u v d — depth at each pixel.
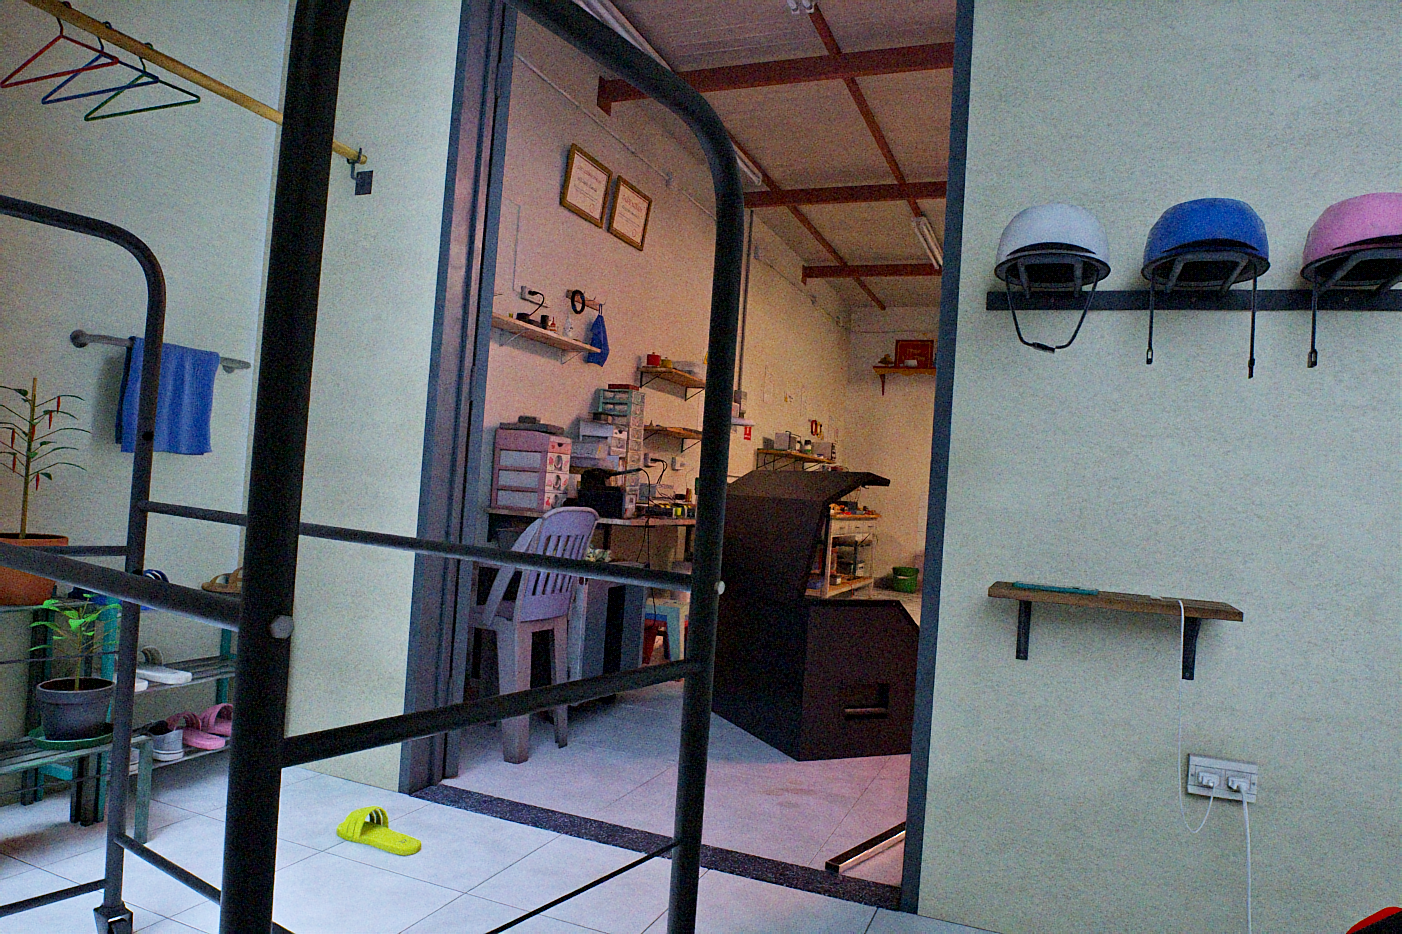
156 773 2.488
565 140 4.388
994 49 2.007
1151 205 1.872
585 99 4.538
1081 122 1.932
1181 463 1.828
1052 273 1.883
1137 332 1.871
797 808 2.616
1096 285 1.751
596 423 4.587
